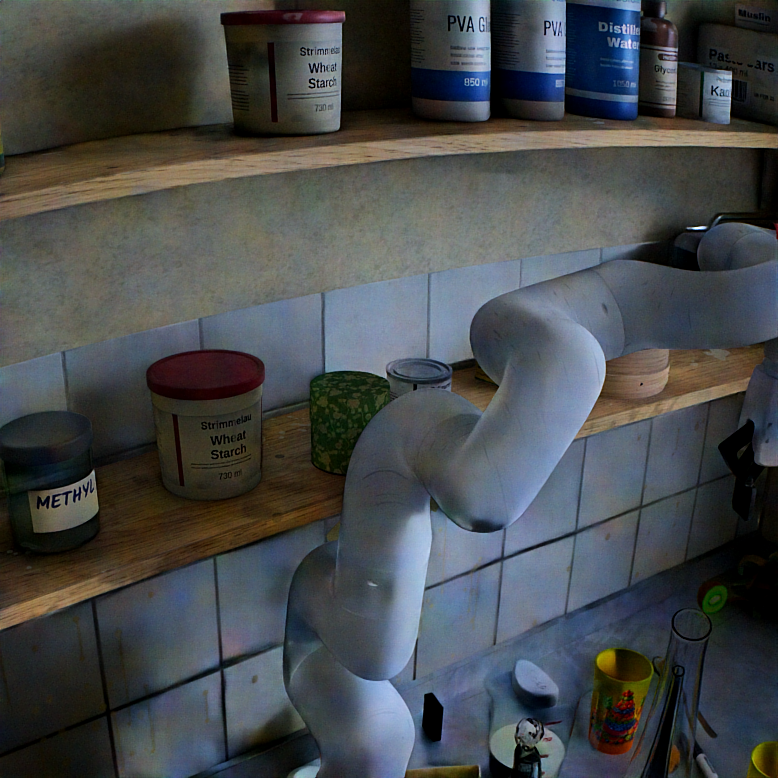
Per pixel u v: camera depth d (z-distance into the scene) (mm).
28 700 1219
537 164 1196
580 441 1488
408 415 959
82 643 1219
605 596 1705
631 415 1206
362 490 969
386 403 1039
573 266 1312
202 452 1004
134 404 1100
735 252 877
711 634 1696
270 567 1307
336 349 1193
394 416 969
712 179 1361
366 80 1027
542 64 950
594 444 1507
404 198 1131
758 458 1017
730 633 1697
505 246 1238
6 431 943
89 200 759
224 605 1300
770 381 970
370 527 968
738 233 884
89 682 1252
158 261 1027
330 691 1104
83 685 1249
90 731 1289
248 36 823
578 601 1671
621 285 869
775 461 1019
